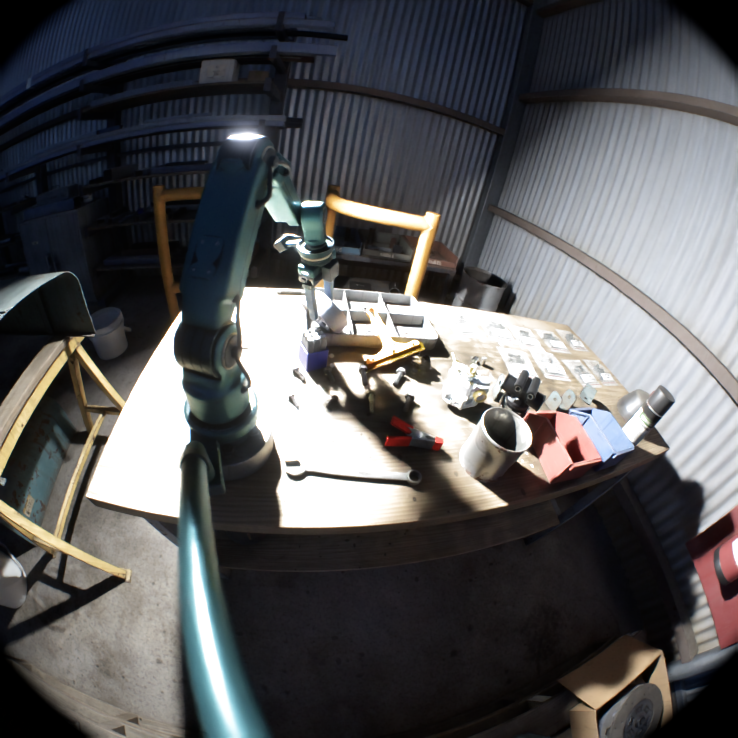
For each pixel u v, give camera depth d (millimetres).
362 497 424
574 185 1543
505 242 2434
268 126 1540
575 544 1134
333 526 379
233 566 701
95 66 773
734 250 550
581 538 1161
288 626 762
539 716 335
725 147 402
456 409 613
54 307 657
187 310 286
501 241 2498
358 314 798
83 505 834
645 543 848
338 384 611
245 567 709
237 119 1389
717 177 524
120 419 419
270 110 1672
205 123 1352
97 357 1536
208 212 269
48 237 1426
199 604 95
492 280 2305
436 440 506
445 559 1073
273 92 1377
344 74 1695
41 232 1368
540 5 1038
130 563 749
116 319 1490
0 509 298
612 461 503
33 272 1542
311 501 403
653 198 960
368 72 1695
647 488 1005
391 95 1784
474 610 885
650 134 829
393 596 923
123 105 1166
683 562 633
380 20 1355
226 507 364
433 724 472
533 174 1949
